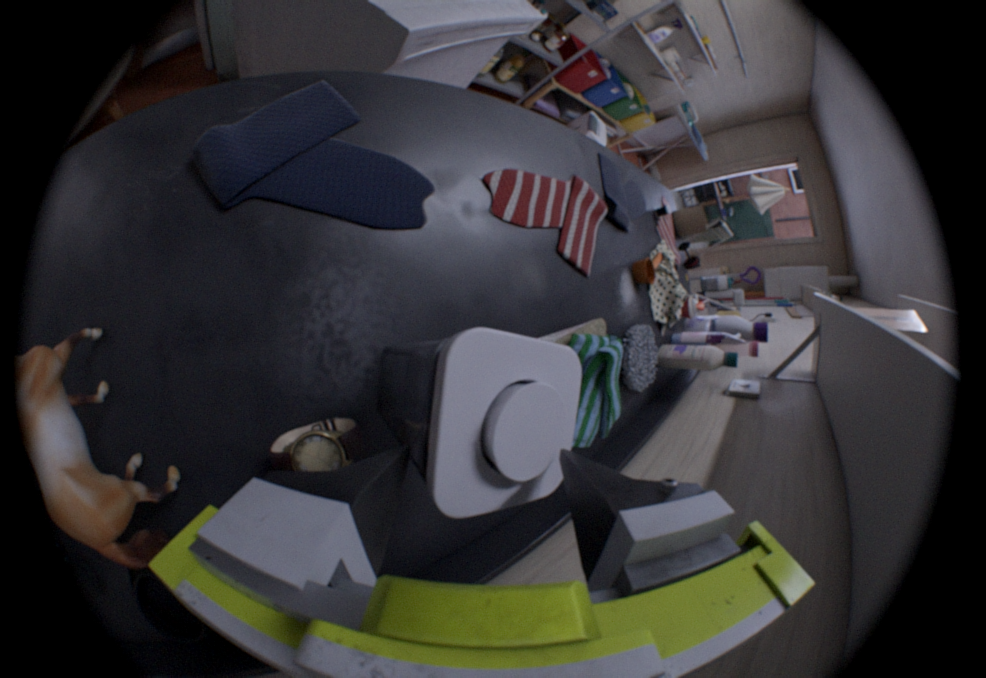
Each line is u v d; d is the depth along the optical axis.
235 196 0.139
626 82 1.311
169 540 0.081
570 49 0.939
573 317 0.381
